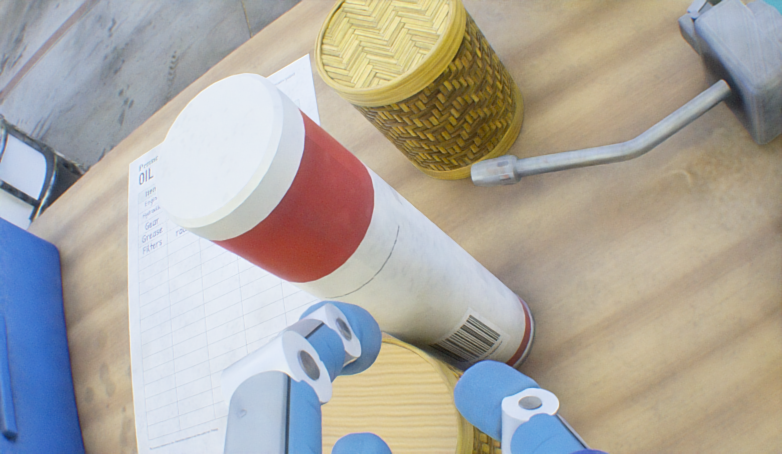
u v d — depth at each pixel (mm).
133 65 2444
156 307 541
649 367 350
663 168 387
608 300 375
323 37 400
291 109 211
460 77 377
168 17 2454
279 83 569
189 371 499
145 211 593
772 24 318
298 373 142
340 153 234
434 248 285
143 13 2573
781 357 315
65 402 535
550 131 432
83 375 559
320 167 219
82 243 628
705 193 369
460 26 363
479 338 337
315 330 167
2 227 574
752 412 313
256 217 206
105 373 546
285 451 120
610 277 380
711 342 338
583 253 393
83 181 666
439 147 415
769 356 319
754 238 346
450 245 305
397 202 265
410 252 268
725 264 350
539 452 171
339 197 228
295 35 584
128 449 502
